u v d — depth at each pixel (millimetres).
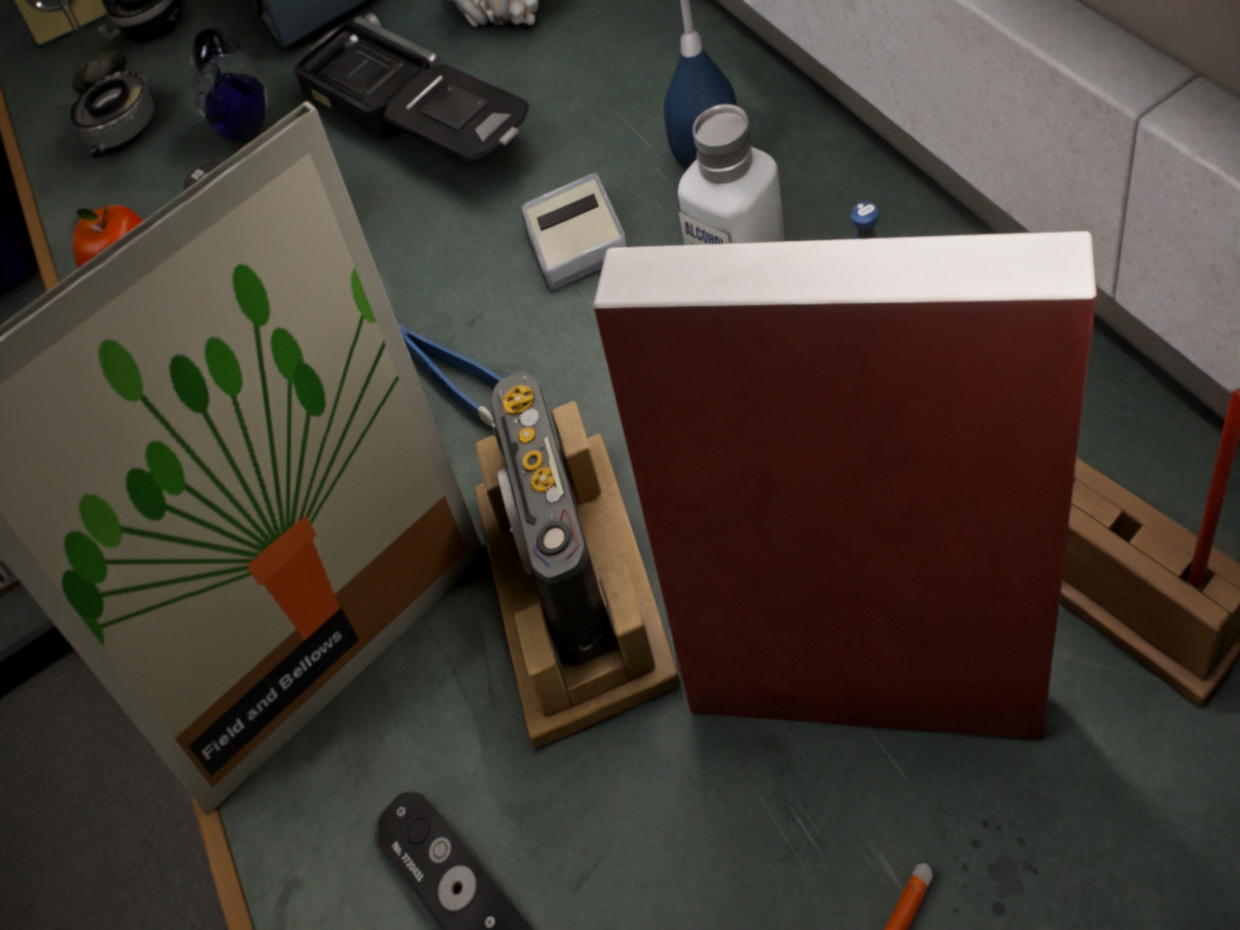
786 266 458
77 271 510
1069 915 559
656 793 638
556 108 1011
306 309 585
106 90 1126
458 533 727
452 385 831
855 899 584
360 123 1036
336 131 1062
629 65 1025
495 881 628
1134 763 593
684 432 506
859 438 488
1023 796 595
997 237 443
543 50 1066
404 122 983
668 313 462
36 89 1221
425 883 629
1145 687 614
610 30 1061
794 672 612
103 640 588
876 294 439
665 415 501
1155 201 605
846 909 582
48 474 531
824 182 887
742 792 628
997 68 673
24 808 1805
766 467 511
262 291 564
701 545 556
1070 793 591
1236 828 565
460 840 639
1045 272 428
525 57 1066
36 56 1262
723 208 795
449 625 729
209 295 547
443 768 673
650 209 911
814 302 445
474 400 834
